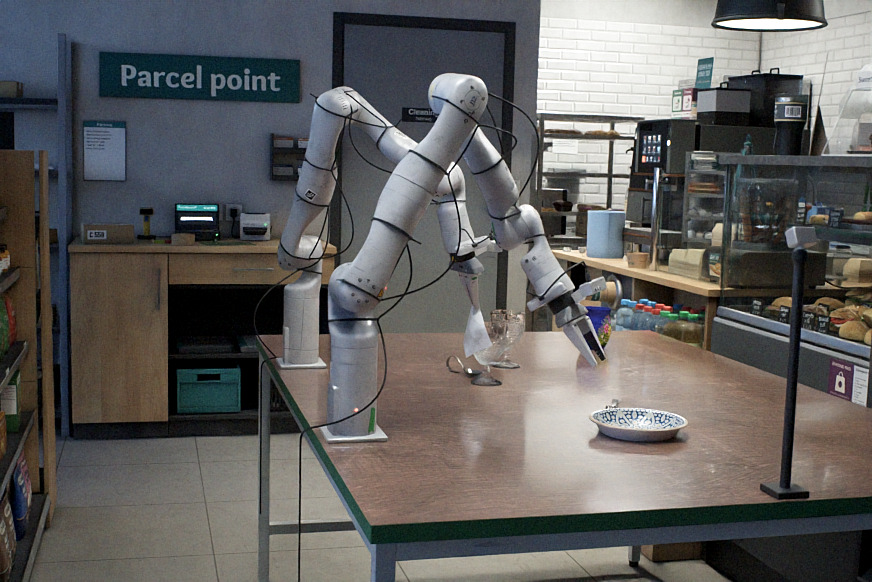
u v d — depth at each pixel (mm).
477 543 1756
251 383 6006
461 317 6251
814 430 2389
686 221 4486
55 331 5309
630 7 8420
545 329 6455
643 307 4103
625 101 8492
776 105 3534
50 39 5566
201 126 5793
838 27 7712
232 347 5635
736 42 8651
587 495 1881
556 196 6921
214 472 4852
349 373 2187
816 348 3199
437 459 2084
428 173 2174
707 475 2020
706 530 1852
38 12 5537
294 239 2879
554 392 2722
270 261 5391
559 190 6921
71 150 5617
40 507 3849
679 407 2587
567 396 2679
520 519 1758
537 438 2263
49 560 3741
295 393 2630
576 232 7087
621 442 2247
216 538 4015
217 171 5840
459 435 2271
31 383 3964
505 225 2336
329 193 2827
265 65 5818
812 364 3211
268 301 5975
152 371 5320
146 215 5636
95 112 5660
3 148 3849
